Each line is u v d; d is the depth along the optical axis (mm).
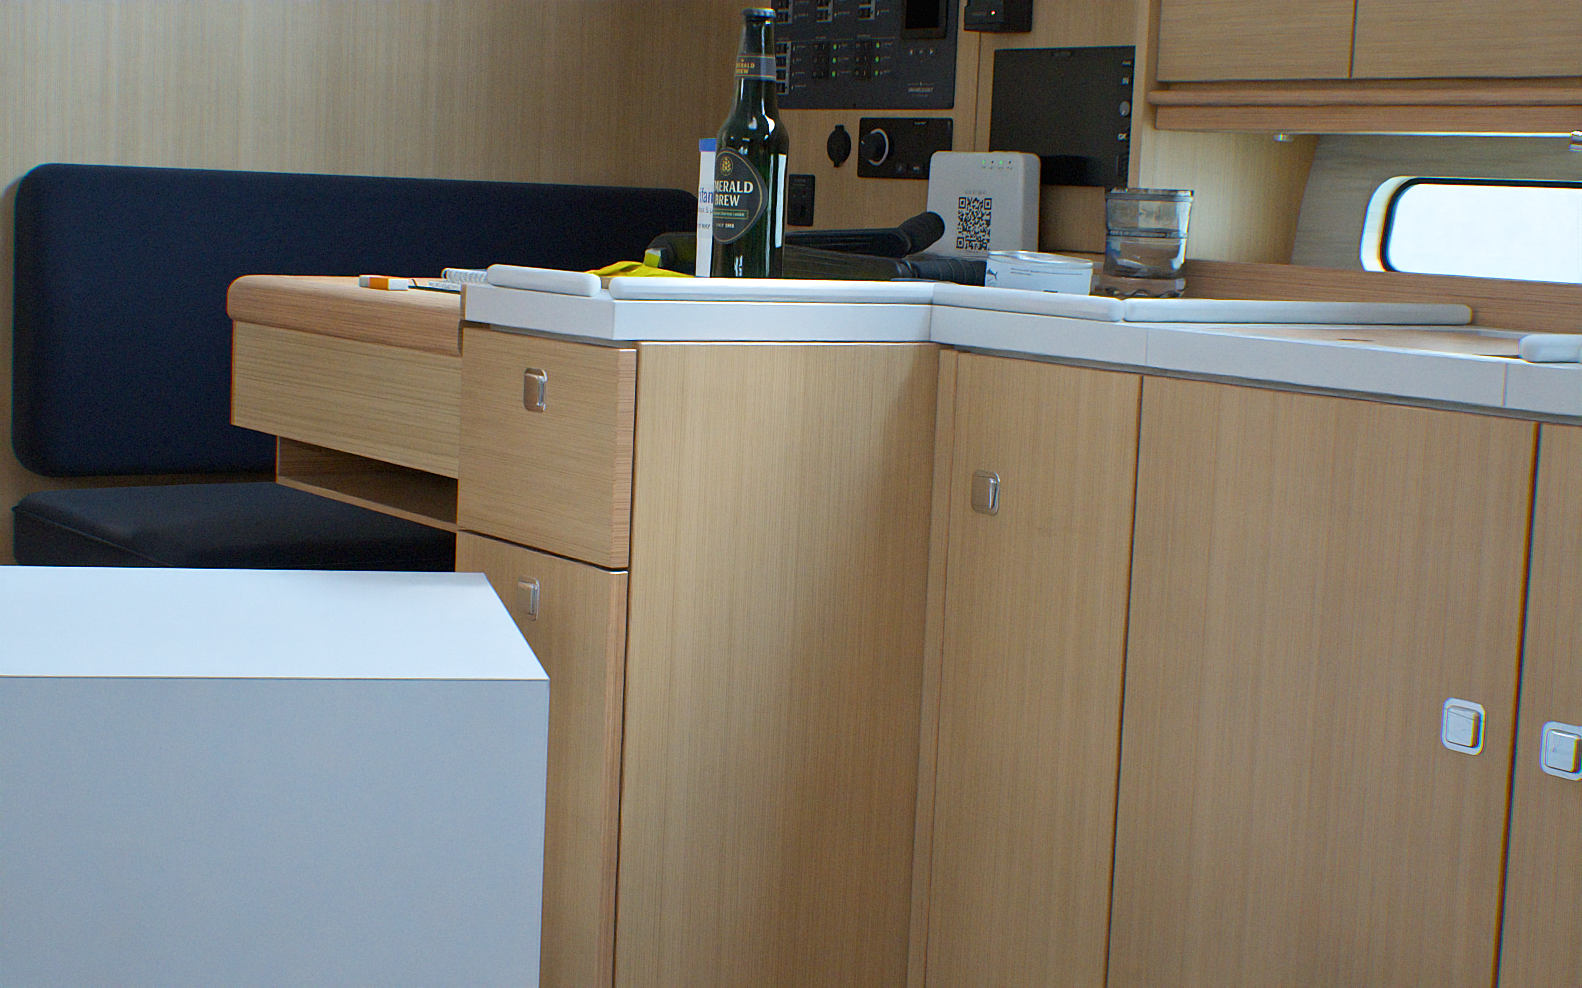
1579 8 2246
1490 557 1705
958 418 2148
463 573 2072
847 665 2153
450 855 1652
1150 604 1968
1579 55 2247
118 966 1620
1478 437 1710
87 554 2795
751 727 2107
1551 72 2271
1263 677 1874
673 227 3369
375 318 2337
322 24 3148
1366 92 2430
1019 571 2090
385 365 2334
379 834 1642
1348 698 1808
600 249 3307
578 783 2067
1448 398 1727
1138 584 1978
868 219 3277
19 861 1602
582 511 2051
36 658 1645
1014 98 3023
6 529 3004
